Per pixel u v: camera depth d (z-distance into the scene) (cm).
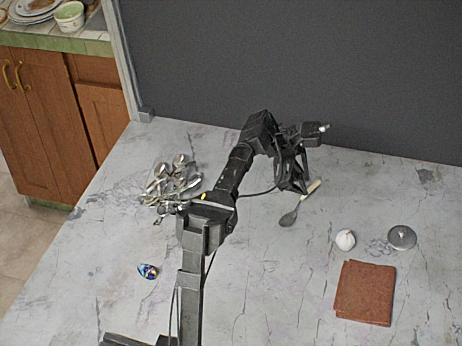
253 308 160.6
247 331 156.4
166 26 195.0
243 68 192.8
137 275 173.2
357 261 163.6
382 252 166.6
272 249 172.5
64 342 161.9
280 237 174.9
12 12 241.3
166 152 205.5
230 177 130.9
